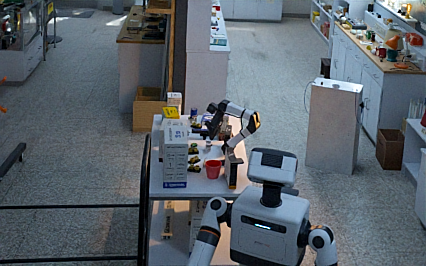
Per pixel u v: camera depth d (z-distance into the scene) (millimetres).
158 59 6719
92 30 10214
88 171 5446
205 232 2459
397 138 6086
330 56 9110
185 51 6182
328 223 4853
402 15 6707
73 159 5653
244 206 2451
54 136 6111
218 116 4072
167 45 6522
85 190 5125
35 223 4624
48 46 9151
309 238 2390
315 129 5711
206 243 2428
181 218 4368
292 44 10119
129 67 6705
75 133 6206
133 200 5010
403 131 6028
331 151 5694
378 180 5614
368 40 7111
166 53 6423
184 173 3752
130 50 6666
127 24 7327
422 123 5523
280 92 7773
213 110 4088
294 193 2637
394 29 6369
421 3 6253
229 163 3789
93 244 4404
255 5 11426
